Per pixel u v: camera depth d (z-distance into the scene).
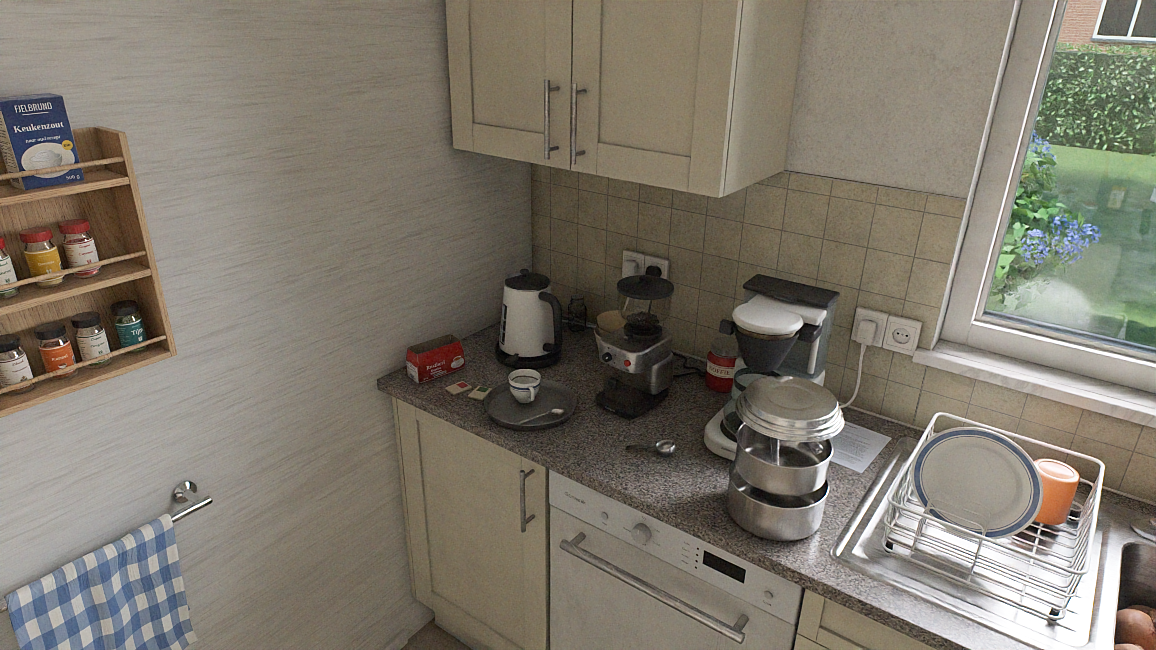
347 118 1.610
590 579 1.704
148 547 1.409
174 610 1.493
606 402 1.752
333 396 1.781
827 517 1.419
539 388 1.773
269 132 1.473
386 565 2.097
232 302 1.504
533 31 1.605
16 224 1.166
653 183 1.542
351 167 1.651
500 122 1.746
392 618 2.180
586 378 1.904
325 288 1.680
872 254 1.644
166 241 1.366
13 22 1.101
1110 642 1.154
